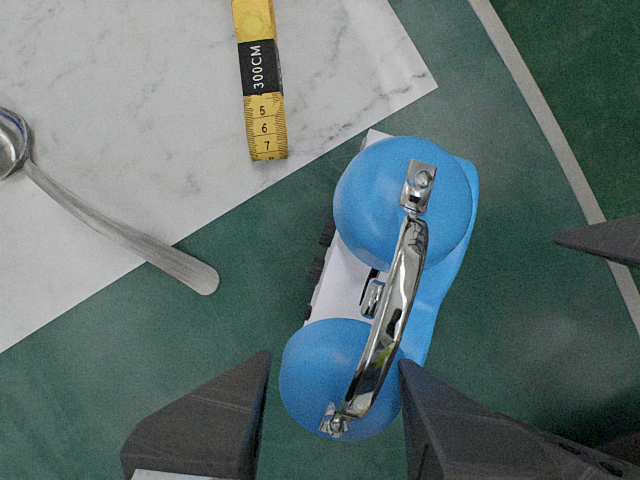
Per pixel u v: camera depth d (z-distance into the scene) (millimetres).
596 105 1100
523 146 262
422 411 113
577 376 275
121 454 88
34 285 289
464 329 276
